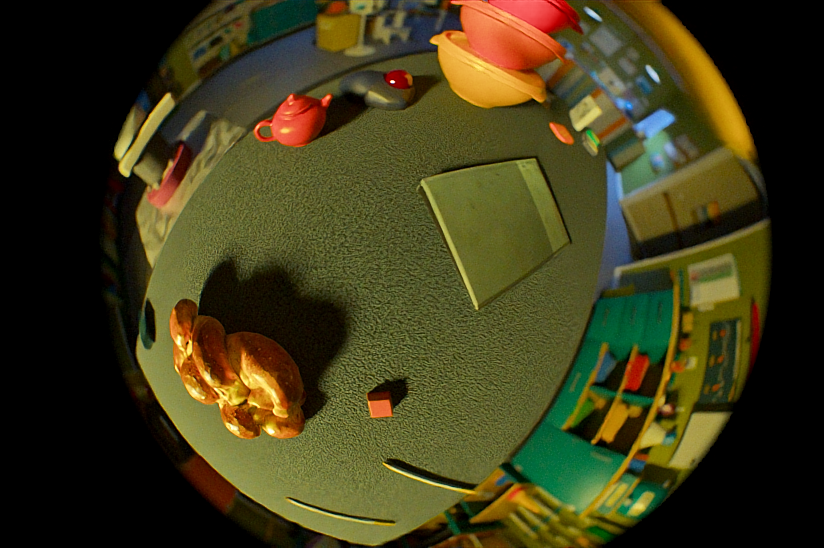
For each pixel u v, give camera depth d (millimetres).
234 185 163
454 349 211
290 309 167
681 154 958
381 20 1158
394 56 1444
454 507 596
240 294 147
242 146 172
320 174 206
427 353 201
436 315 214
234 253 153
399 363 190
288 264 176
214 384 65
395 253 216
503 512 454
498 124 328
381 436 159
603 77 1585
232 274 147
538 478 537
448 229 220
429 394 190
